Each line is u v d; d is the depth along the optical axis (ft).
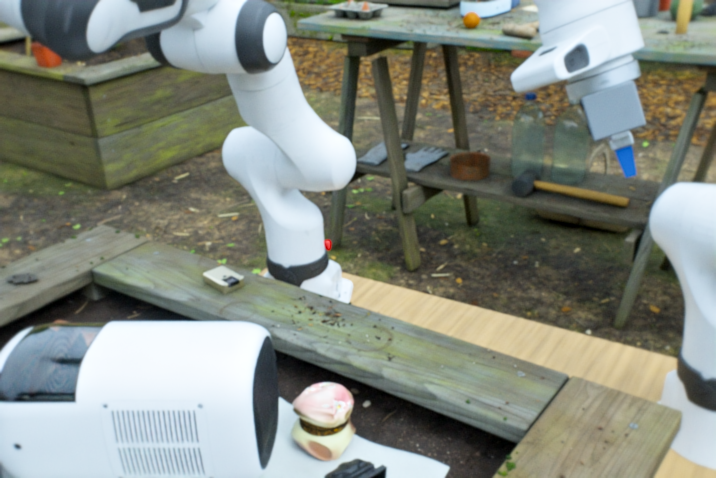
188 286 4.227
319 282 5.139
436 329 5.137
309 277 5.071
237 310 3.979
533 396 3.263
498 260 8.817
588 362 4.755
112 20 2.726
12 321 4.380
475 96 14.685
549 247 9.044
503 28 7.007
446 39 7.201
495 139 12.476
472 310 5.331
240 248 9.348
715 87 6.183
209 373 2.924
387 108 8.092
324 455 3.278
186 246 9.468
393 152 8.222
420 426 3.475
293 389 3.757
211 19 3.818
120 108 11.034
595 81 2.642
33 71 10.979
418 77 9.392
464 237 9.399
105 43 2.762
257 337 3.093
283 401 3.661
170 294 4.158
